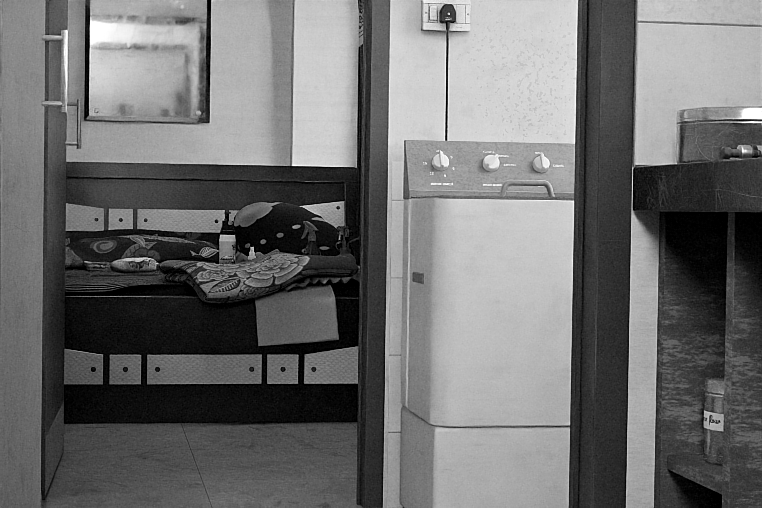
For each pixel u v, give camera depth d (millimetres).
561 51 4411
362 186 4398
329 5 8185
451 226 3822
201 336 6031
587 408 2372
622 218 2341
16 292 2594
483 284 3836
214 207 7960
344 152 8218
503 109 4390
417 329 4025
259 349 6067
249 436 5713
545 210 3855
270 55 8238
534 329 3859
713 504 2352
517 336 3853
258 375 6051
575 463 2408
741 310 2076
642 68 2334
